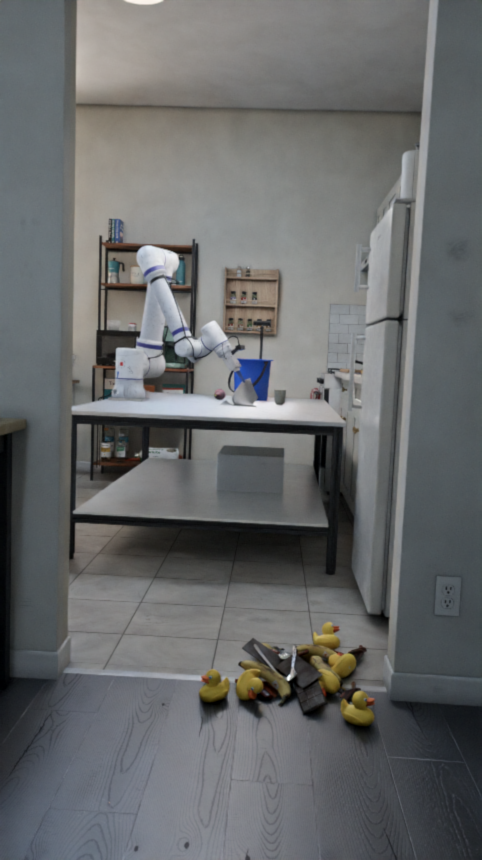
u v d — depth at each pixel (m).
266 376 4.643
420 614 2.107
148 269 4.065
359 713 1.962
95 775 1.695
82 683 2.157
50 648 2.175
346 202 5.651
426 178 1.985
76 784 1.657
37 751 1.786
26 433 2.114
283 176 5.656
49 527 2.138
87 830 1.501
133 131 5.682
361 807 1.615
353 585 3.205
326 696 2.136
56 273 2.063
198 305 5.790
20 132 2.029
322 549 3.797
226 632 2.598
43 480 2.125
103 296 5.822
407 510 2.078
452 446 2.053
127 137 5.689
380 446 2.658
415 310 2.035
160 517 3.379
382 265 2.749
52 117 2.020
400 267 2.591
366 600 2.774
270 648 2.433
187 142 5.669
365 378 3.103
